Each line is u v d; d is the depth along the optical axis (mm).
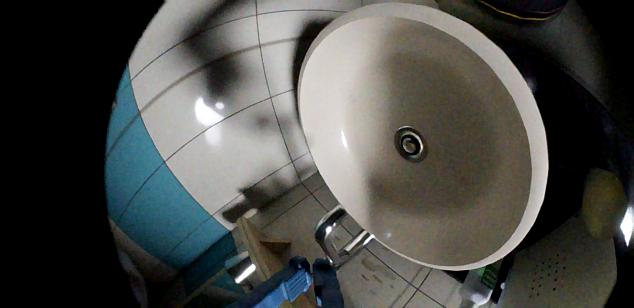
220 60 149
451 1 413
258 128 296
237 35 144
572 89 52
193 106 147
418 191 288
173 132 126
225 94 196
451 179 221
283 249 323
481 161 169
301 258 127
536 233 154
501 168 142
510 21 271
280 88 288
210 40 106
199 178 211
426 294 261
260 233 298
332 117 289
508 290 142
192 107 146
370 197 354
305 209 415
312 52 134
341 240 356
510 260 214
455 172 210
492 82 83
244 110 248
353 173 358
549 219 129
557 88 68
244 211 352
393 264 316
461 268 152
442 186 241
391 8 62
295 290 102
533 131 51
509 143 115
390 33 112
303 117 247
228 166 269
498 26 357
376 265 314
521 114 52
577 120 61
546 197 128
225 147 246
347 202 340
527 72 89
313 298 249
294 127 374
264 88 259
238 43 157
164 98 81
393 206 338
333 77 210
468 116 154
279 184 421
